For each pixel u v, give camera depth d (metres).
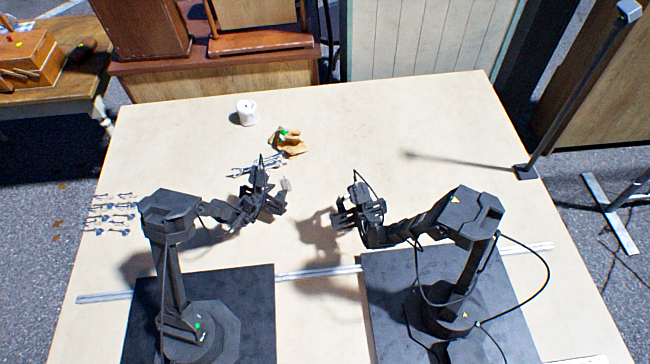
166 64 1.457
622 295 1.718
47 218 2.068
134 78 1.501
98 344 0.955
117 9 1.295
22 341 1.694
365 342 0.937
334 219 0.960
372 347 0.930
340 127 1.352
